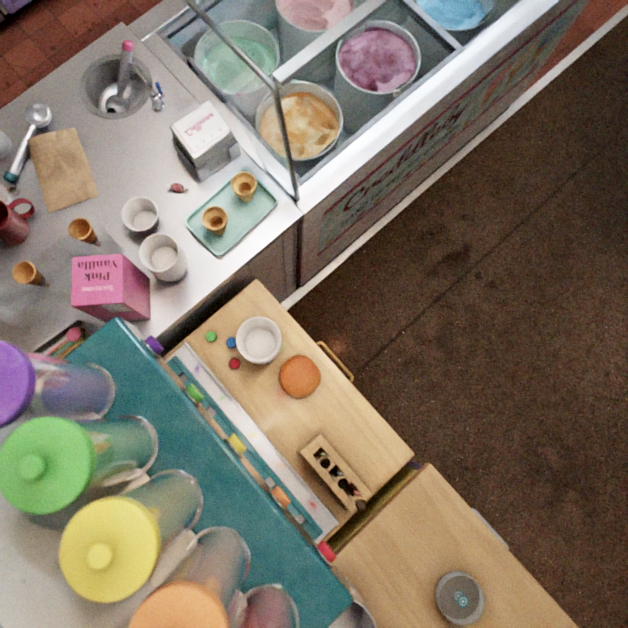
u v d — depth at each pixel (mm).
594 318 2152
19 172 1294
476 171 2282
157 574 755
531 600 1142
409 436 2046
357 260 2193
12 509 592
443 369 2101
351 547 1160
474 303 2159
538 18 1430
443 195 2257
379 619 1131
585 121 2339
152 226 1221
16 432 524
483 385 2090
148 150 1310
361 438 1267
